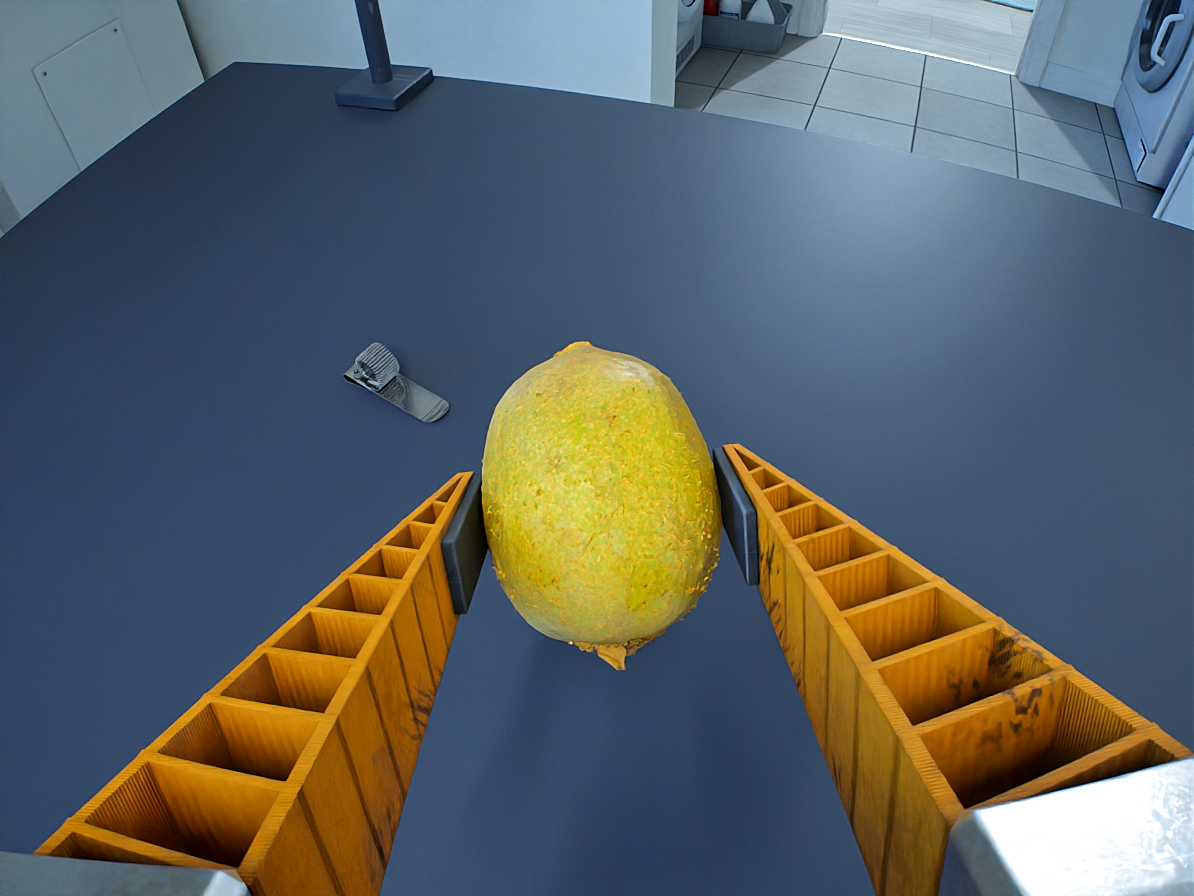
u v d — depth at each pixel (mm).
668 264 419
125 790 55
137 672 269
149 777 58
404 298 405
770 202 459
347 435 344
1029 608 282
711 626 282
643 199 461
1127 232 446
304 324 394
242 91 594
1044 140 2185
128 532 311
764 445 337
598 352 129
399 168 494
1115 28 2190
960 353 373
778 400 354
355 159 505
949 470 326
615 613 114
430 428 346
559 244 433
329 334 389
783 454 333
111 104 1043
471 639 280
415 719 87
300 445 341
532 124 527
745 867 227
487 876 226
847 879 223
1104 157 2136
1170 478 320
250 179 495
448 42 1050
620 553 112
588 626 116
